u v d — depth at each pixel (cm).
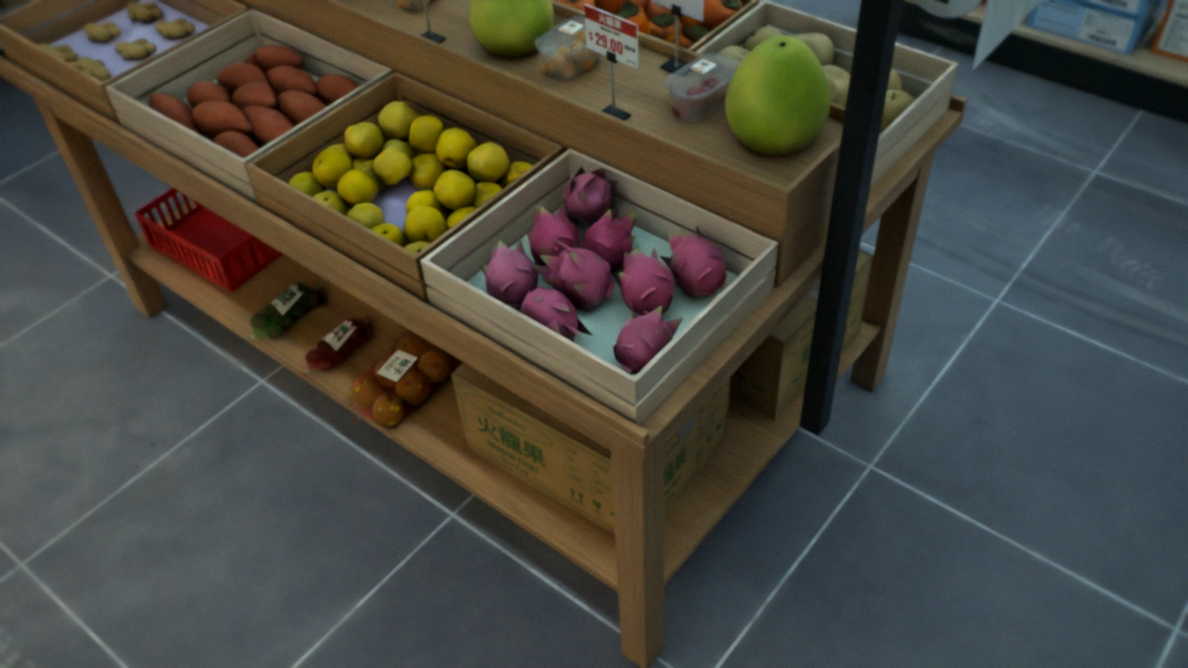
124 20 225.6
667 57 176.4
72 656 200.5
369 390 209.4
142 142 190.8
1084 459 220.8
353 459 230.1
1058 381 235.9
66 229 290.6
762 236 153.7
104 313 266.4
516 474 198.8
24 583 212.2
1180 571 201.7
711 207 158.5
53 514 223.7
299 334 229.2
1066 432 225.9
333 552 213.8
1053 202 278.5
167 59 197.5
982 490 216.7
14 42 207.5
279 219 173.6
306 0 195.7
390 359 213.6
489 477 200.1
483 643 198.2
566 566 208.9
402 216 175.0
